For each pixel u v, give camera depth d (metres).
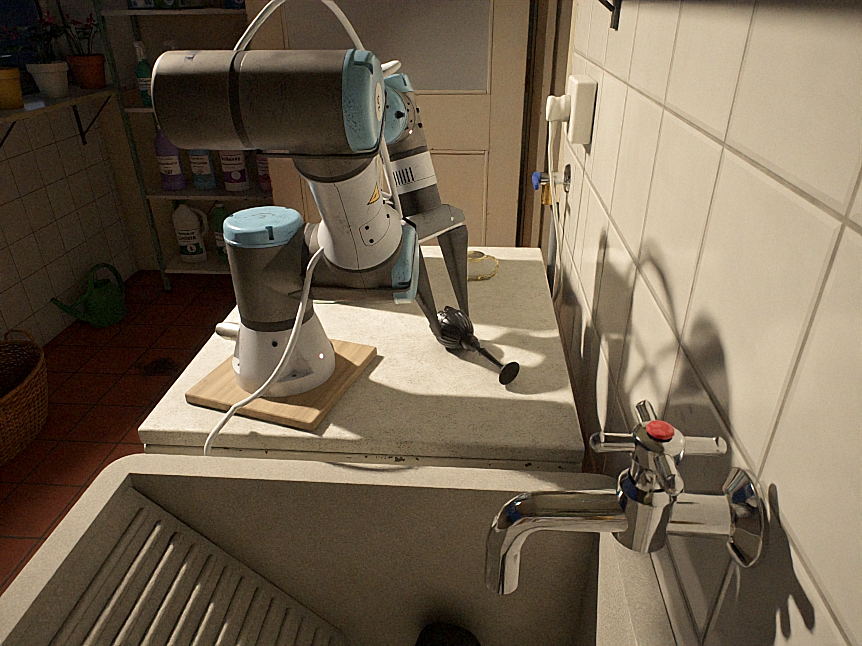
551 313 0.935
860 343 0.246
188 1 2.486
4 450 1.875
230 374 0.770
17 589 0.496
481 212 2.167
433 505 0.606
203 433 0.691
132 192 3.039
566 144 1.099
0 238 2.299
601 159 0.779
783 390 0.306
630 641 0.464
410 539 0.631
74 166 2.707
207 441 0.656
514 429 0.687
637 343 0.582
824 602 0.266
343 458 0.692
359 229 0.581
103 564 0.553
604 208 0.752
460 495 0.597
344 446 0.683
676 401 0.466
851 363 0.251
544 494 0.350
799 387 0.291
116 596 0.541
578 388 0.903
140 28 2.660
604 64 0.777
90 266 2.839
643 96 0.585
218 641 0.588
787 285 0.305
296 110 0.445
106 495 0.589
